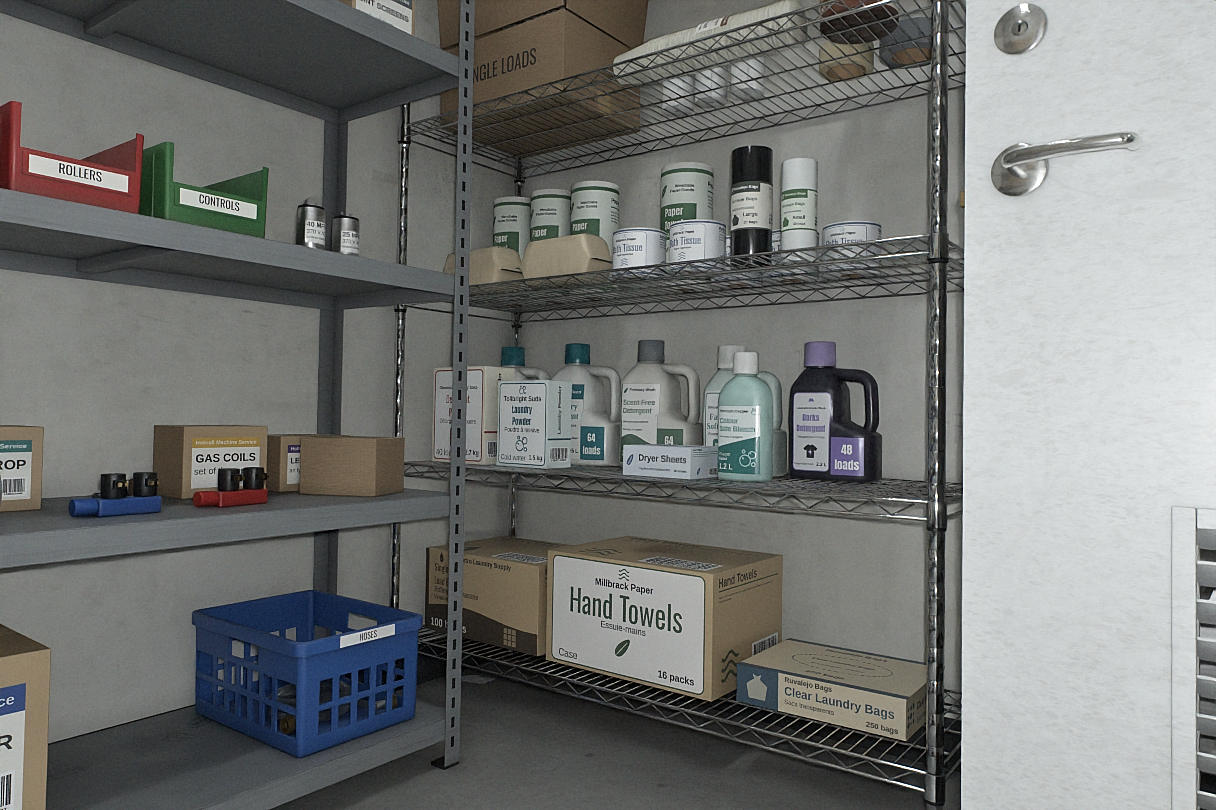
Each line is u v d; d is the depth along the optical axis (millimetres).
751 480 1601
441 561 2068
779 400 1777
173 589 1672
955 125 1723
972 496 1031
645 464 1718
